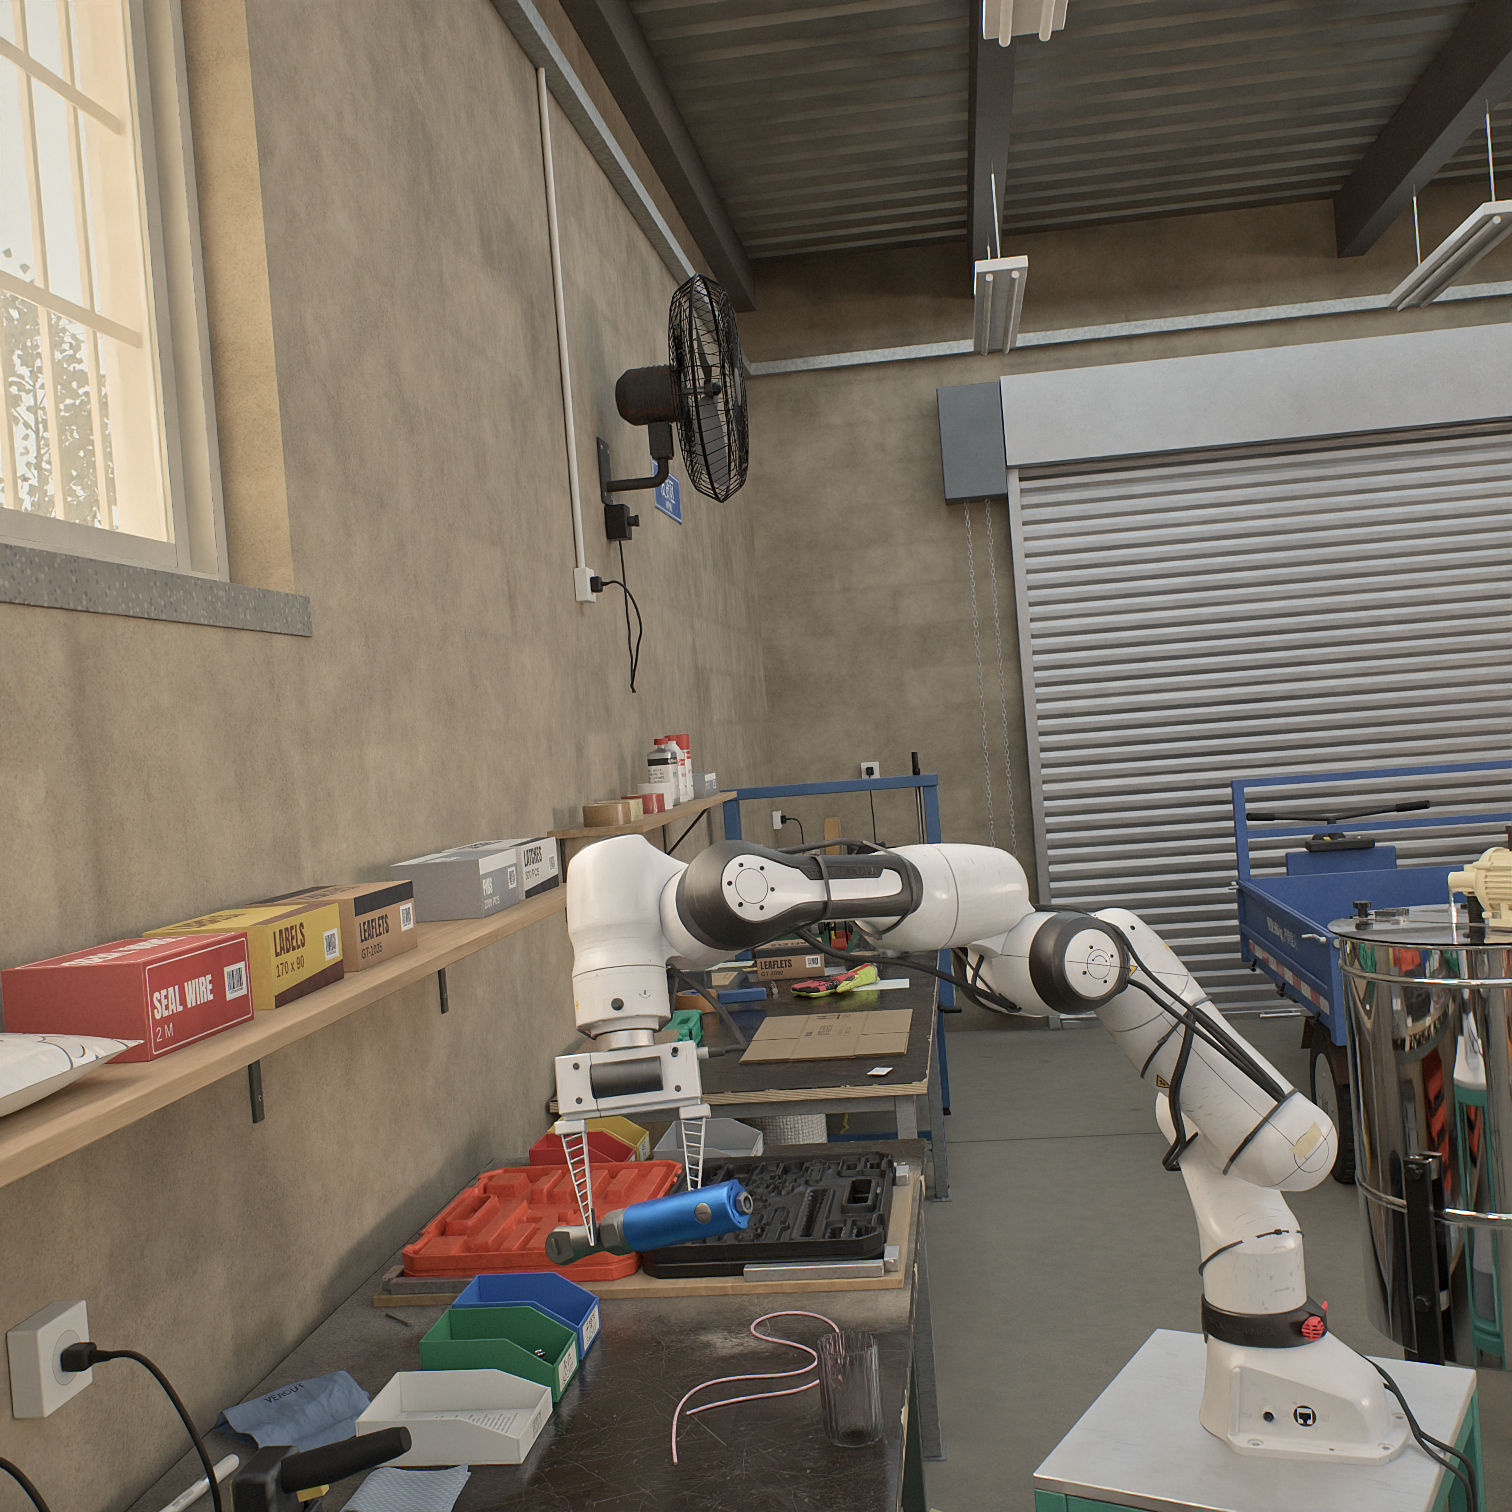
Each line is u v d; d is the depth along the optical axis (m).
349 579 2.535
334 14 2.664
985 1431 3.465
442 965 2.049
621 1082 1.446
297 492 2.358
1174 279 7.585
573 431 4.073
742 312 7.833
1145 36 5.475
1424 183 6.447
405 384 2.876
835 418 7.800
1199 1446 1.758
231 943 1.601
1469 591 7.419
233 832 2.068
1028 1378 3.721
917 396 7.748
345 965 1.938
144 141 2.260
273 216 2.349
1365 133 6.626
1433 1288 2.590
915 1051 3.610
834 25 5.193
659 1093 1.455
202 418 2.294
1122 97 6.036
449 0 3.341
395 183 2.907
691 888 1.450
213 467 2.306
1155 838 7.608
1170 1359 1.994
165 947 1.542
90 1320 1.661
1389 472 7.470
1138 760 7.621
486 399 3.385
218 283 2.323
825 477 7.813
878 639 7.802
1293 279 7.518
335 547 2.488
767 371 7.775
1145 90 6.018
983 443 7.516
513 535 3.513
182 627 1.975
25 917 1.602
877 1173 2.495
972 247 6.845
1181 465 7.583
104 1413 1.673
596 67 4.847
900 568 7.780
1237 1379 1.750
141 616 1.866
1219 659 7.569
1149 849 7.612
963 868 1.636
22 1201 1.561
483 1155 2.976
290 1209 2.149
